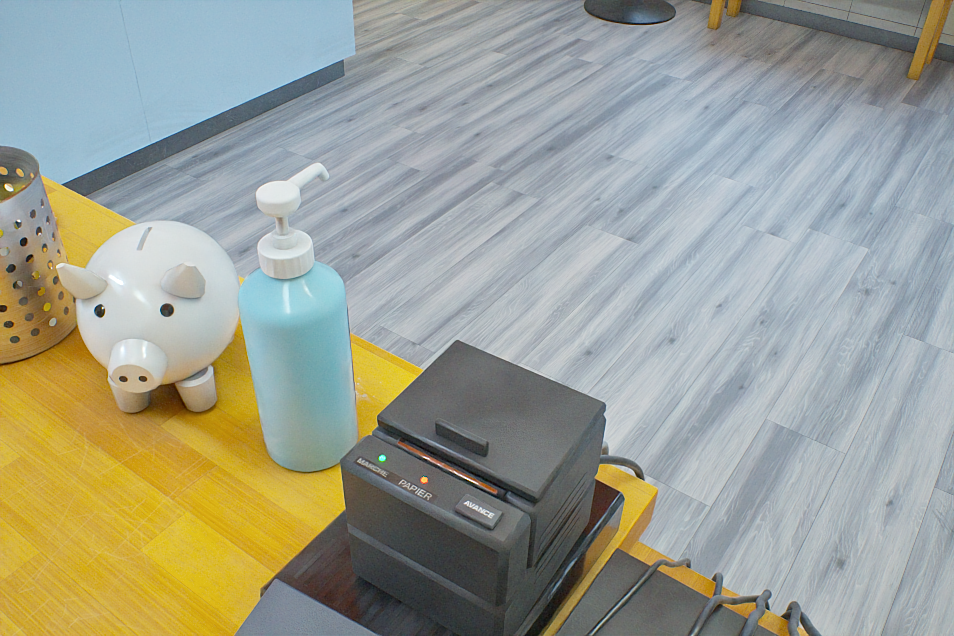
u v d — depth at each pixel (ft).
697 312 7.467
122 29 8.206
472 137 10.027
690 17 13.642
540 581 1.580
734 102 11.041
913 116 10.890
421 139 9.953
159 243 2.047
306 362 1.845
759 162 9.733
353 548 1.591
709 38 12.901
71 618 1.734
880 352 7.097
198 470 2.061
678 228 8.554
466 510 1.361
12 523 1.917
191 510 1.965
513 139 10.013
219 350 2.147
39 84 7.715
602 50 12.362
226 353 2.404
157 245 2.041
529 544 1.444
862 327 7.359
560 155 9.726
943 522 5.688
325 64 10.750
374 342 7.033
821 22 13.272
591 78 11.525
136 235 2.065
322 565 1.683
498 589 1.393
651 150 9.888
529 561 1.475
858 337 7.248
